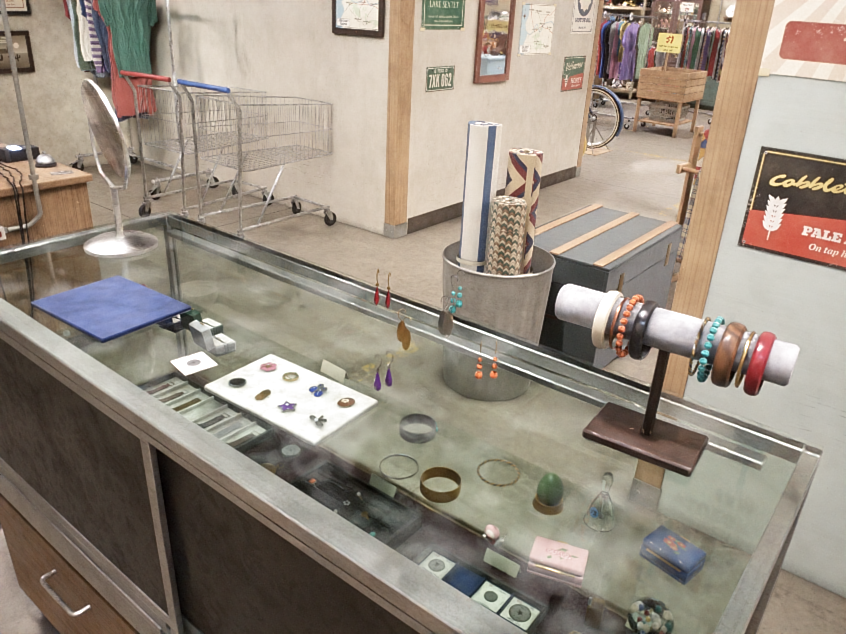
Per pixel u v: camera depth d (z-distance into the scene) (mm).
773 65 1619
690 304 1928
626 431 885
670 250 3300
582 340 2915
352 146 4572
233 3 4867
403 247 4439
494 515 2164
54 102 5649
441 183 4831
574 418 2694
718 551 2057
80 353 1046
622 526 2142
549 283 2660
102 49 5153
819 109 1589
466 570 1252
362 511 1347
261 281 3816
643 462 2183
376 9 4087
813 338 1753
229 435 1581
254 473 805
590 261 2811
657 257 3181
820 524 1888
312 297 3647
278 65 4774
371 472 1514
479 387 2755
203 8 5087
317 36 4466
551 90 5654
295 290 3723
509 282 2525
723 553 2050
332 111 4588
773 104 1647
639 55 8917
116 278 1283
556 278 2902
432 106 4496
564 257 2848
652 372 3063
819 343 1748
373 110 4363
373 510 1350
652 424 873
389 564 686
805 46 1566
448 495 1082
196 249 4236
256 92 4743
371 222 4678
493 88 4985
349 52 4339
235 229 4621
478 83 4821
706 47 9898
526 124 5501
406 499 1431
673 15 11462
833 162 1603
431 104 4481
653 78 8697
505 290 2540
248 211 5009
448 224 4935
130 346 3063
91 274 2953
